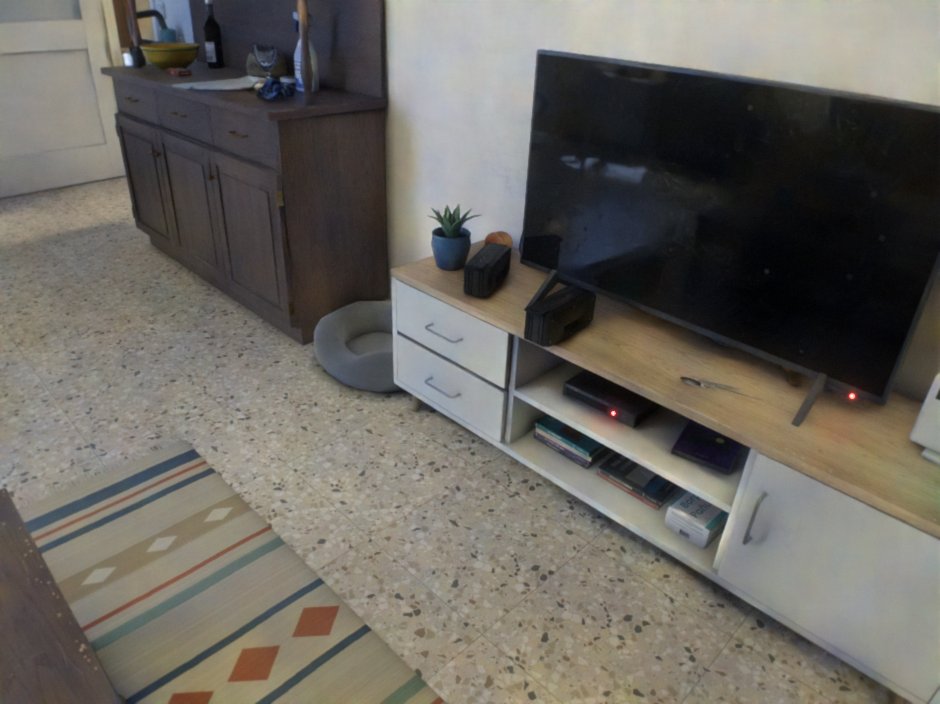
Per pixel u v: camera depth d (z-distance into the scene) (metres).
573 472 1.750
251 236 2.428
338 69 2.454
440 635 1.431
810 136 1.208
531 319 1.527
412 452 1.988
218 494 1.781
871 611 1.208
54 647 0.879
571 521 1.757
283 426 2.074
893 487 1.153
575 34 1.738
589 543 1.690
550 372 1.841
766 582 1.359
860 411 1.368
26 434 1.975
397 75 2.278
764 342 1.409
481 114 2.066
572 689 1.328
